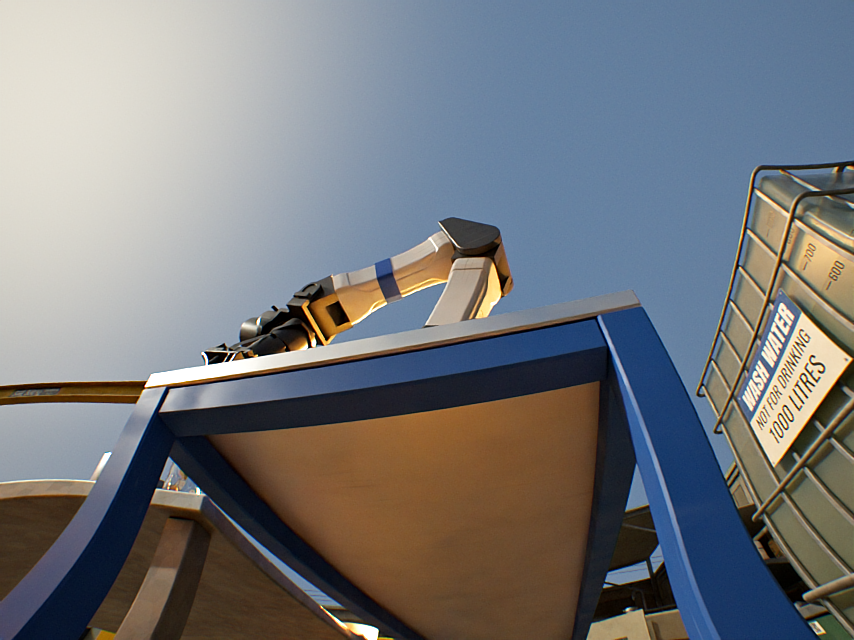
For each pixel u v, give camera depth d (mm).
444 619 585
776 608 103
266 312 700
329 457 310
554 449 304
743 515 2439
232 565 379
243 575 396
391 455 307
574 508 360
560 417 283
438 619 584
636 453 184
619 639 2920
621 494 302
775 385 1055
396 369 238
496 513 359
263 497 351
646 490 170
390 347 252
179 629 260
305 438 297
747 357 1233
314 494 343
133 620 247
